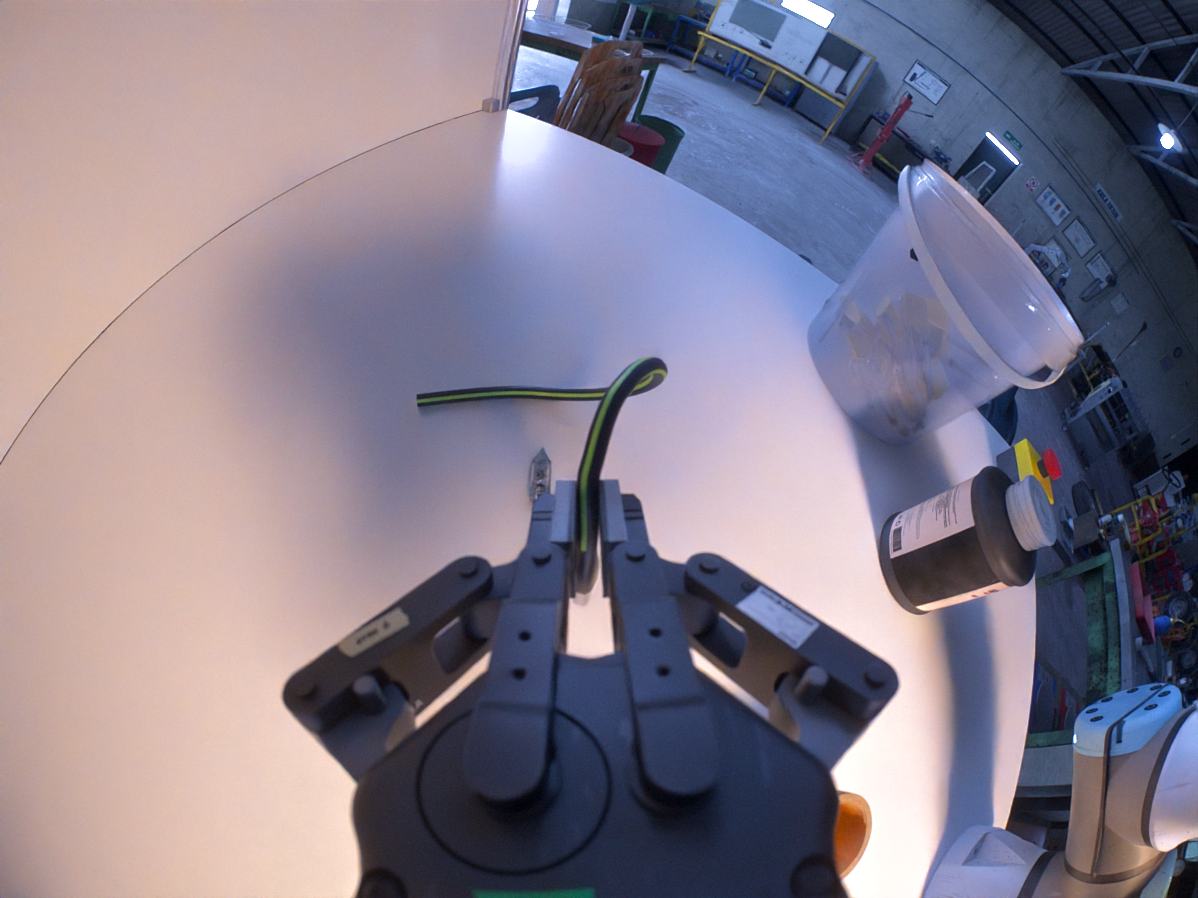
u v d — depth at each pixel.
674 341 0.316
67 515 0.121
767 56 4.134
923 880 0.155
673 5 5.148
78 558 0.117
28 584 0.087
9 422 0.099
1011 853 0.124
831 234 2.766
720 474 0.270
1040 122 3.209
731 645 0.100
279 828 0.109
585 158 0.432
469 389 0.239
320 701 0.059
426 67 0.321
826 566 0.261
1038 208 4.319
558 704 0.067
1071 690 1.195
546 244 0.331
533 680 0.065
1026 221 4.659
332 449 0.206
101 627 0.110
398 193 0.320
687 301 0.344
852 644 0.075
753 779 0.052
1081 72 1.730
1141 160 2.028
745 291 0.379
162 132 0.135
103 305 0.165
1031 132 3.467
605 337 0.298
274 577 0.167
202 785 0.102
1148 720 0.069
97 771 0.069
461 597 0.089
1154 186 2.107
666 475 0.259
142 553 0.140
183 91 0.127
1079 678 1.533
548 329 0.287
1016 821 0.779
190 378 0.192
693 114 3.400
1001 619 0.293
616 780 0.054
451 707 0.065
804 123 5.327
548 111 0.863
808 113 5.530
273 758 0.127
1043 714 1.029
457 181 0.348
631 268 0.345
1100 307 4.435
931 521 0.240
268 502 0.182
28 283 0.085
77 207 0.101
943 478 0.351
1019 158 3.970
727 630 0.105
